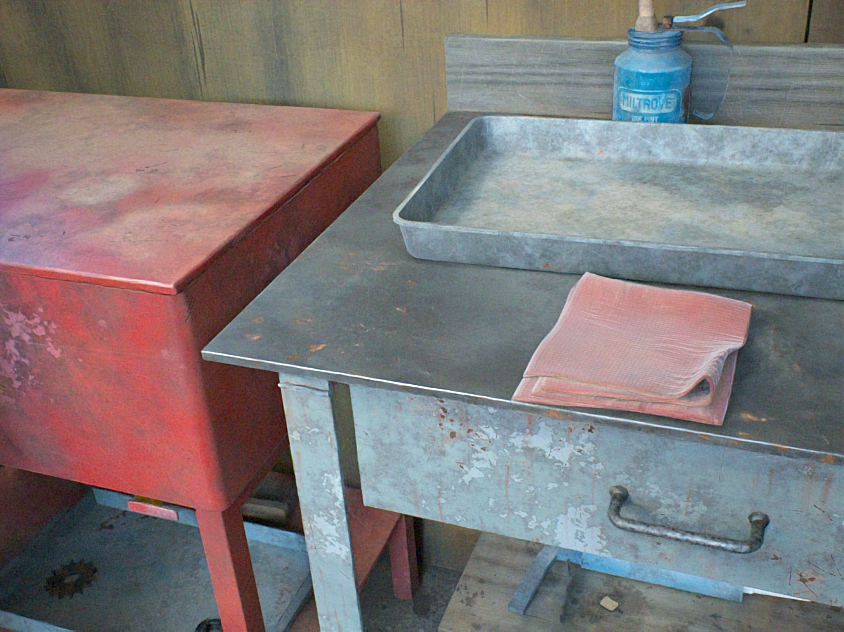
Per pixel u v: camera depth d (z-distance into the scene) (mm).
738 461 756
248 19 1391
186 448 1025
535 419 807
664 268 858
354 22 1335
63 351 1019
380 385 771
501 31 1267
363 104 1392
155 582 1542
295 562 1560
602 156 1130
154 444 1041
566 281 888
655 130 1100
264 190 1097
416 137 1388
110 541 1630
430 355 794
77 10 1488
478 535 1737
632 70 1104
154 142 1261
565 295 865
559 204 1032
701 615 1412
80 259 973
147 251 979
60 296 979
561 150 1144
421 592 1776
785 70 1144
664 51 1099
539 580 1455
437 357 791
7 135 1324
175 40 1452
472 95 1300
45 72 1569
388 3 1303
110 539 1635
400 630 1703
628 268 870
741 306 800
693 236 947
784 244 920
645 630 1394
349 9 1328
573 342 779
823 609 1408
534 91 1266
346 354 804
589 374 739
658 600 1441
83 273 947
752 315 816
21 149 1270
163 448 1039
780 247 916
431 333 824
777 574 796
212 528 1096
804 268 815
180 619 1472
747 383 733
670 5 1177
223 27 1412
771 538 781
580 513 840
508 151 1165
